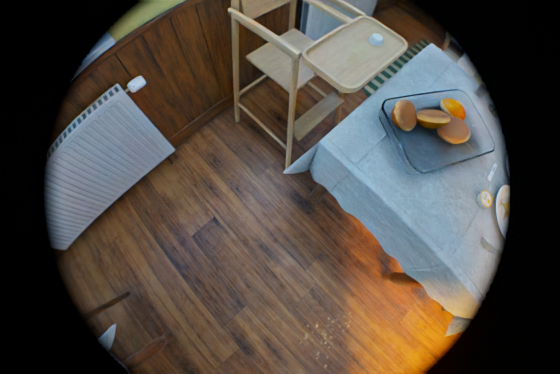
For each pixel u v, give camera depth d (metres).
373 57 0.681
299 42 1.000
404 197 0.562
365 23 0.743
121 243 1.230
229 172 1.383
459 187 0.574
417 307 1.141
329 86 1.613
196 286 1.169
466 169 0.593
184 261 1.210
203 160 1.406
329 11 0.800
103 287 1.144
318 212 1.310
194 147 1.435
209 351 1.064
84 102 0.756
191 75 1.095
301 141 1.460
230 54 1.177
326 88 1.606
